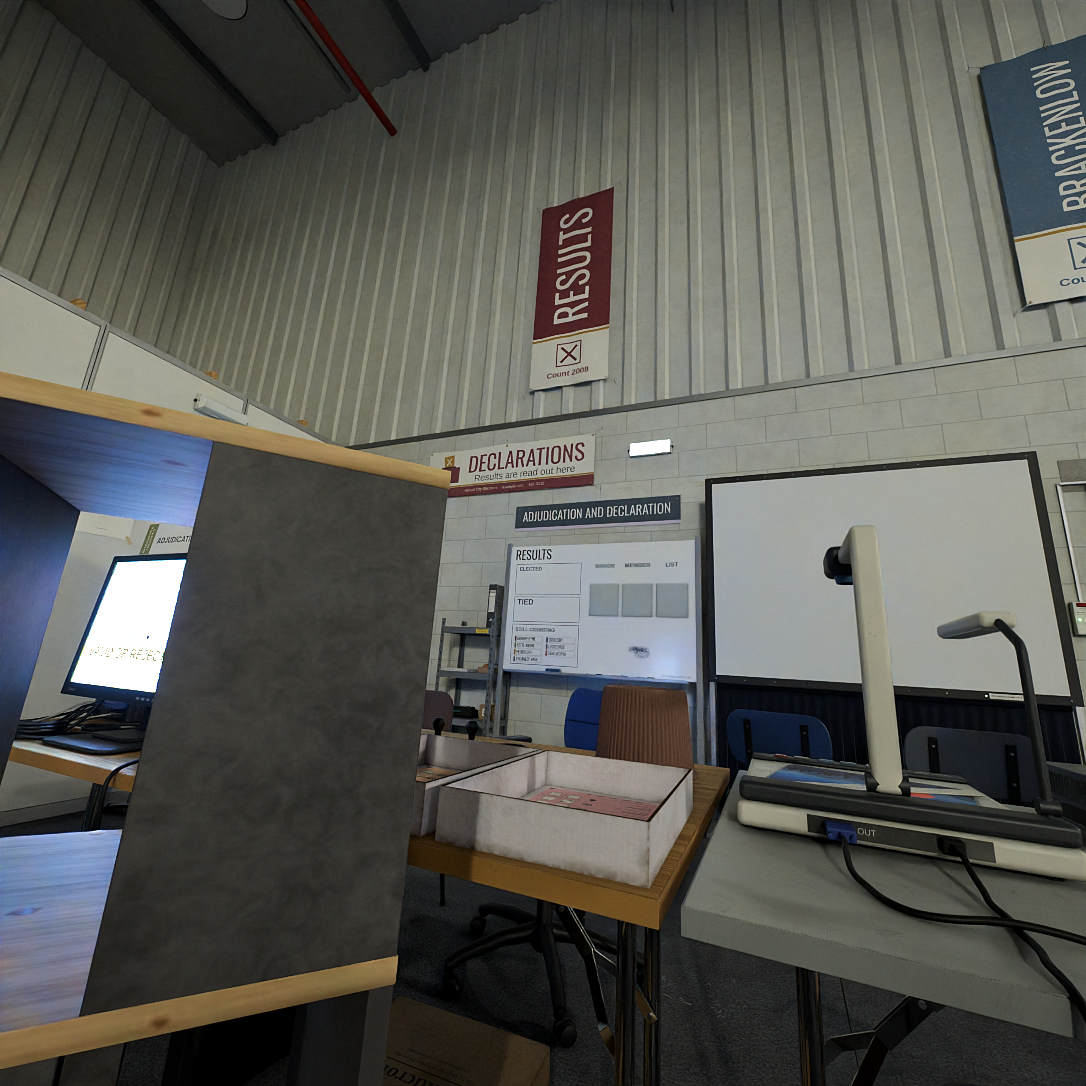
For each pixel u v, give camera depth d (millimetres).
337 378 6370
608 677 3698
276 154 8368
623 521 4356
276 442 373
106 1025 277
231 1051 1111
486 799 602
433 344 5850
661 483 4312
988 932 466
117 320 7507
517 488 4849
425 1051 907
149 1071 1151
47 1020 270
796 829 700
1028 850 606
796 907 494
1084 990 384
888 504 3313
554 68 6198
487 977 1563
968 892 555
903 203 4129
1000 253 3728
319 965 326
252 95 7842
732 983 1607
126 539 3072
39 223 6721
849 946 428
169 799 308
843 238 4218
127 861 294
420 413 5664
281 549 362
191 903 303
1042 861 599
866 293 4069
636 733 921
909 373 3764
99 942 283
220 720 327
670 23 5626
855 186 4324
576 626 3963
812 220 4401
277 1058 1195
